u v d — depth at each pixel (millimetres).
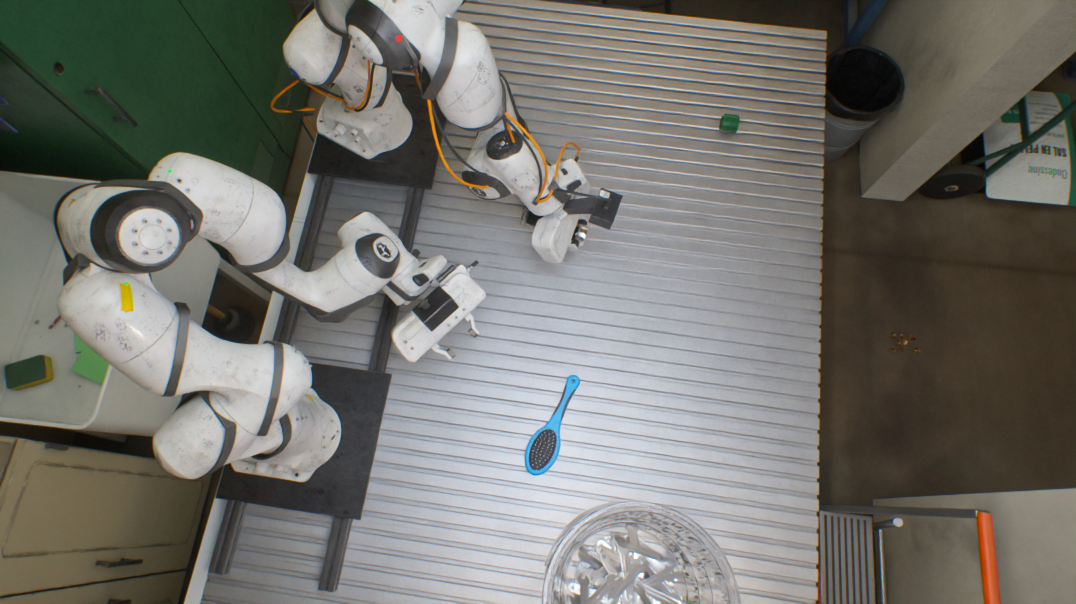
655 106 1651
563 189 1287
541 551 1339
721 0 2772
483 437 1409
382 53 980
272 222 997
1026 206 2469
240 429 1021
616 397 1431
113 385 1460
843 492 2170
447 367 1456
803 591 1311
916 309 2355
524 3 1752
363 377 1415
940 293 2371
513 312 1500
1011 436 2218
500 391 1439
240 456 1075
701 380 1440
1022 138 2211
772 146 1612
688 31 1718
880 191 2436
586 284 1511
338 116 1518
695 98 1656
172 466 1000
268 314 1502
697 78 1674
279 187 2409
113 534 1677
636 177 1592
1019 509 1499
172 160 913
